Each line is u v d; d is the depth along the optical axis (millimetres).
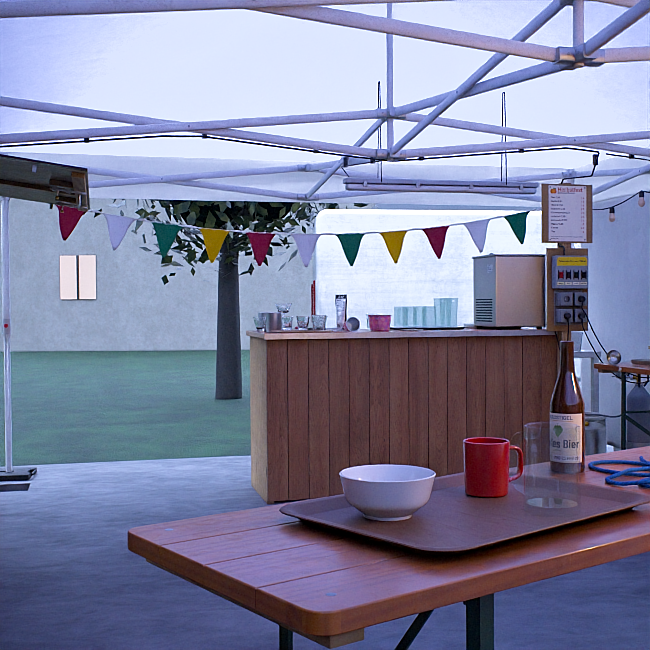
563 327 5491
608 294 6643
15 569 3988
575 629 3202
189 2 2588
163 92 5580
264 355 5277
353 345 5332
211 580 1196
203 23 4568
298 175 6601
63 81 4716
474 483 1606
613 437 6606
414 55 5494
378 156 4691
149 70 5133
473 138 6439
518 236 7009
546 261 5468
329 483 5324
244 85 5576
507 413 5562
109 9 2539
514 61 5374
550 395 5623
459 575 1157
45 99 4962
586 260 5460
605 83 5247
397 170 6770
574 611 3389
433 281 9343
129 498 5447
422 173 6816
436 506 1539
